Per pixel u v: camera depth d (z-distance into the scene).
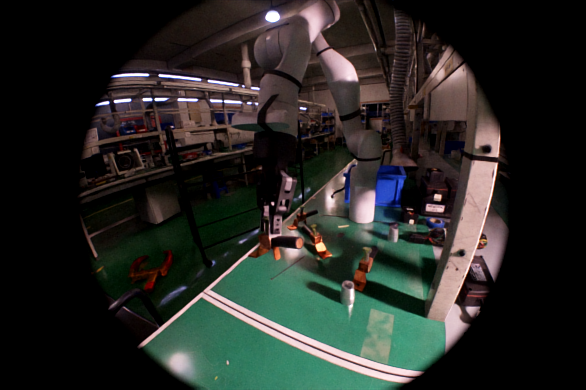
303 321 0.360
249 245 2.021
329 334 0.330
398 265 0.482
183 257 1.876
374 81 9.259
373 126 10.142
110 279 1.532
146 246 2.093
